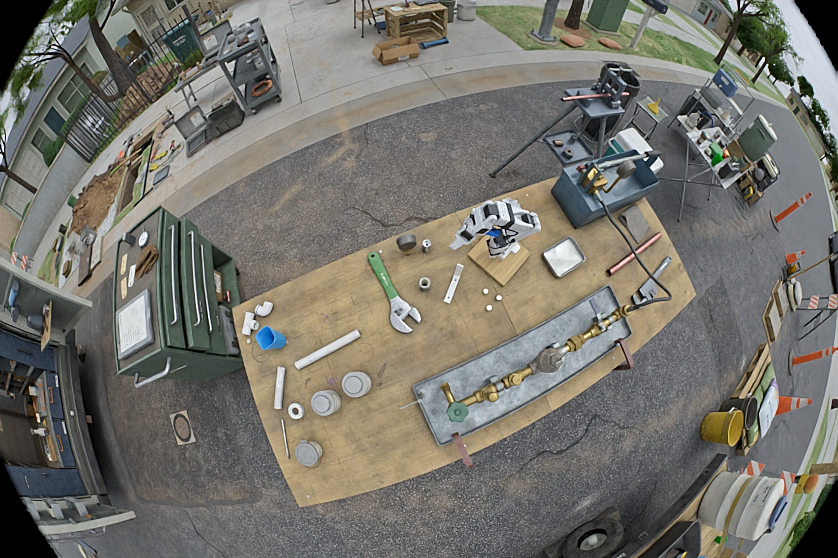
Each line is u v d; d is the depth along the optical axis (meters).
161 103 2.890
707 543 0.557
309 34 3.020
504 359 0.853
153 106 2.916
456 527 1.335
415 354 0.868
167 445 1.428
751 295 1.712
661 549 0.606
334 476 0.744
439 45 2.723
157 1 2.678
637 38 2.885
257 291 1.834
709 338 1.625
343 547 1.275
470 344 0.874
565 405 1.568
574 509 1.321
